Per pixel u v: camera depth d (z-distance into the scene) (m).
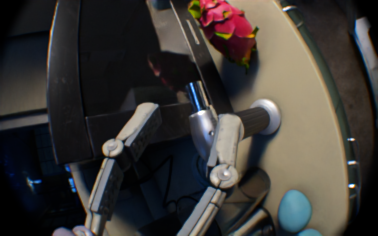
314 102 0.213
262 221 0.253
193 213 0.061
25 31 0.429
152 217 0.564
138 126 0.099
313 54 0.412
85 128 0.164
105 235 0.458
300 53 0.218
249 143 0.309
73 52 0.179
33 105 0.446
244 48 0.250
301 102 0.229
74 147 0.150
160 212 0.571
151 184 0.598
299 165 0.236
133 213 0.532
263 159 0.289
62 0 0.183
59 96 0.155
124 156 0.089
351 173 0.401
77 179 0.492
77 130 0.158
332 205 0.182
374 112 0.589
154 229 0.303
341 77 0.761
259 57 0.273
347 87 0.736
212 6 0.222
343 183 0.172
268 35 0.253
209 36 0.251
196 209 0.062
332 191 0.186
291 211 0.196
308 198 0.220
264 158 0.287
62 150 0.141
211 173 0.074
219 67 0.340
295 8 0.297
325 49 0.812
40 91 0.477
